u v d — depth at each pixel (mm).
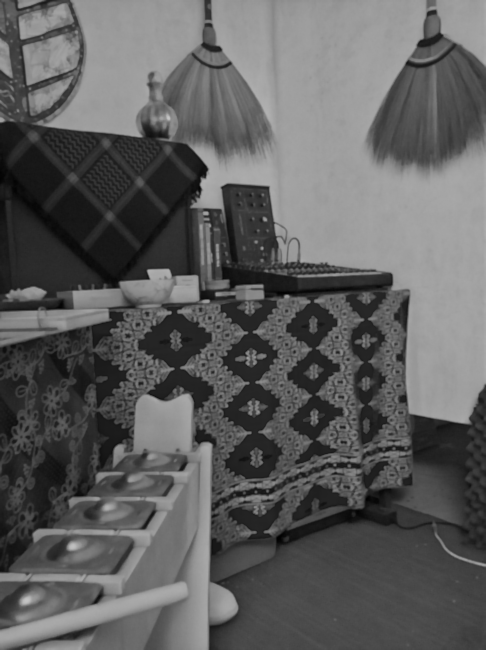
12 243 1553
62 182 1626
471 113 1705
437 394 1923
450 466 2496
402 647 1307
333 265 2084
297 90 2303
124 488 952
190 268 1886
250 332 1570
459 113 1733
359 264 2133
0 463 925
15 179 1531
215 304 1500
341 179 2166
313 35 2215
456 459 2584
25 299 1429
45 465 1036
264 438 1592
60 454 1075
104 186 1699
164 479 994
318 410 1742
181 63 2107
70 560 713
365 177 2080
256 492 1597
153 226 1798
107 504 850
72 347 1115
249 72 2319
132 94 2028
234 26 2269
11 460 950
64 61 1868
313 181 2276
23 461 979
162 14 2085
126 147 1730
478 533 1735
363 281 1906
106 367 1337
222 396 1530
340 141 2155
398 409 1922
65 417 1090
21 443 975
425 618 1411
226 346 1530
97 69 1951
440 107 1783
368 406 1875
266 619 1435
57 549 730
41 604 607
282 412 1648
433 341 1919
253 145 2291
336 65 2141
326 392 1765
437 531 1875
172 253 1855
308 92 2259
